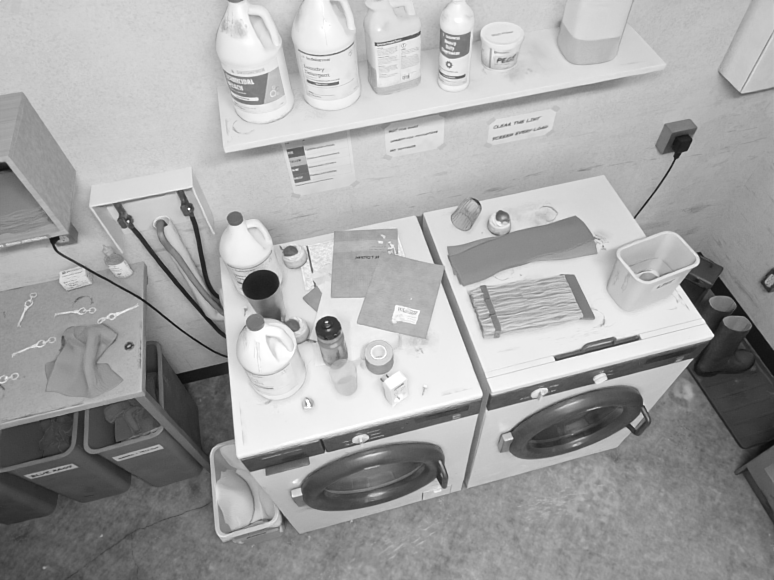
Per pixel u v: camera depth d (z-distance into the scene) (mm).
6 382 1710
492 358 1600
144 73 1440
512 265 1771
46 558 2251
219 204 1852
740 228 2606
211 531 2290
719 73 1943
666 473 2363
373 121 1420
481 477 2243
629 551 2193
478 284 1754
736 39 1819
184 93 1511
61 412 1660
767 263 2494
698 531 2227
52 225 1477
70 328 1723
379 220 2110
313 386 1569
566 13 1476
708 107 2065
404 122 1771
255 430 1499
